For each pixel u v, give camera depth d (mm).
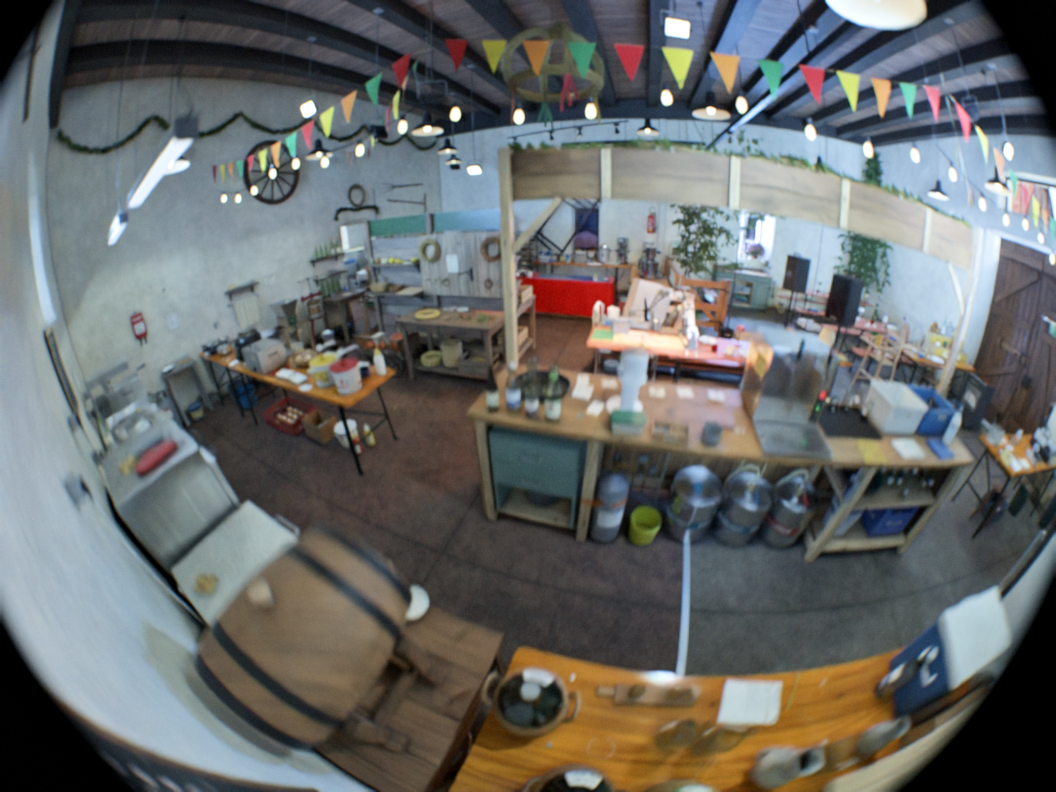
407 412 3518
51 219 997
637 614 1489
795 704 426
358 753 429
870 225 1161
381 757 435
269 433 3079
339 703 370
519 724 497
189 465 981
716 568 1664
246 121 3228
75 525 267
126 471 771
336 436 2872
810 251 5860
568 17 2682
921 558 1012
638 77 4725
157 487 814
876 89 843
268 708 268
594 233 8135
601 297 5691
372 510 2266
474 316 3833
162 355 2794
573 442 1752
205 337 3411
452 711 610
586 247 7896
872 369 3734
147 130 1881
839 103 3172
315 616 453
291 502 2245
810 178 1235
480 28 3182
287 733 256
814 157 4989
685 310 2885
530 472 1863
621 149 1565
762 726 410
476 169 4734
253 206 3799
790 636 1082
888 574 1090
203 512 1017
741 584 1511
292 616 429
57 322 987
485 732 566
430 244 3979
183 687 226
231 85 2752
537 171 1764
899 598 882
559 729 570
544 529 2132
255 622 385
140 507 716
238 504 1211
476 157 7786
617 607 1550
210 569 846
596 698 654
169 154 697
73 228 1335
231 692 250
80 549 230
